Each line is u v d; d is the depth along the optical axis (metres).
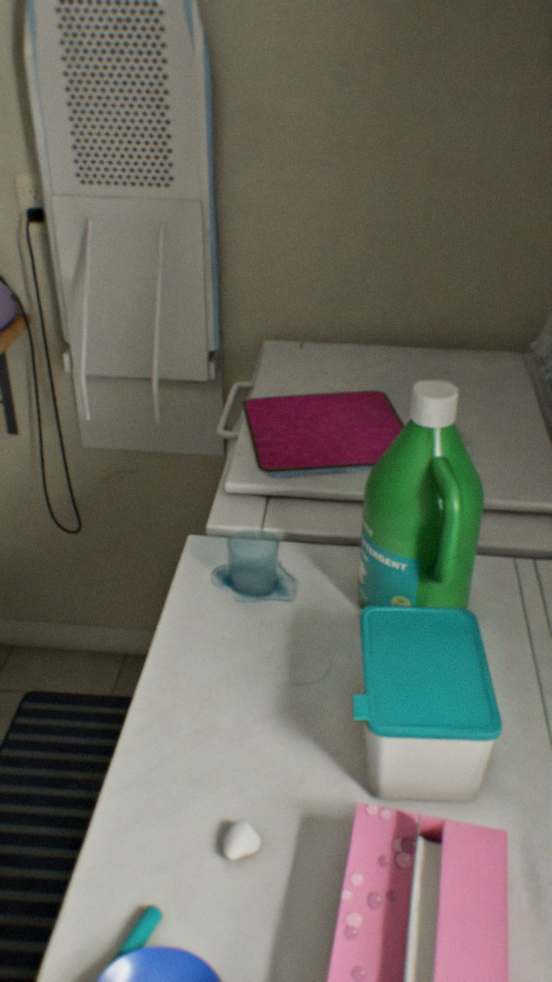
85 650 2.384
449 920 0.694
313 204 1.722
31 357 1.958
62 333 1.869
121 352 1.856
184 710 0.959
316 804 0.857
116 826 0.834
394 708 0.822
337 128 1.647
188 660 1.024
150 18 1.523
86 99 1.606
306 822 0.840
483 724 0.807
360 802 0.860
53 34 1.553
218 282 1.824
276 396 1.563
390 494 0.987
